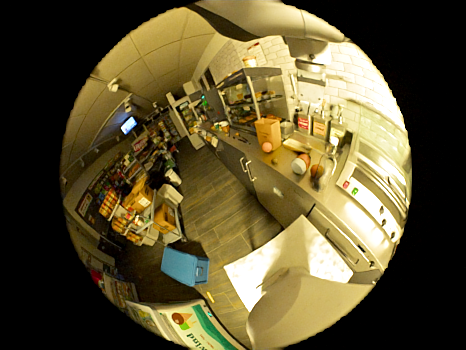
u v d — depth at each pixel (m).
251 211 1.422
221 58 0.935
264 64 0.638
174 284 0.769
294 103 0.754
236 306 0.509
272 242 0.354
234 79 0.594
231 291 0.686
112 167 2.294
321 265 0.196
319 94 0.130
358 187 0.214
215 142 1.408
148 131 4.843
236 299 0.590
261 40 0.372
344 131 0.358
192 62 1.279
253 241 1.112
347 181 0.267
